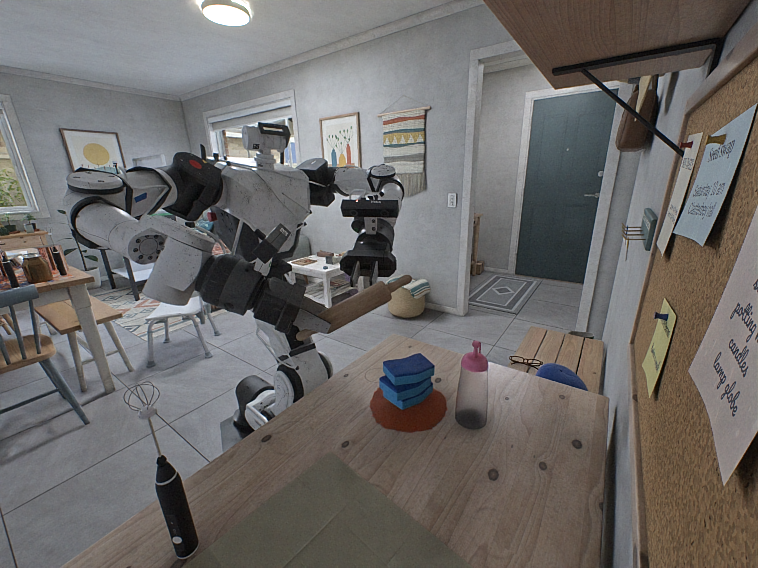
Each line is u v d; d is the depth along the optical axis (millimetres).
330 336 2668
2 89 3410
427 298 3179
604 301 2311
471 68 2399
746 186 202
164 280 489
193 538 452
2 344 1456
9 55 3104
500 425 676
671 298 347
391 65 2762
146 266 3971
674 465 234
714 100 329
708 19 345
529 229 3952
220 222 1026
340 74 3076
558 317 2928
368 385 817
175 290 498
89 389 2046
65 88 3784
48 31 2639
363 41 2845
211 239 522
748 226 188
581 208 3588
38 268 1687
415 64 2642
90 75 3721
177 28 2637
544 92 3492
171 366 2283
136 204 677
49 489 1378
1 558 1126
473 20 2320
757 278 161
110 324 2120
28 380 2156
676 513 212
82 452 1565
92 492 1360
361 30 2745
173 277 492
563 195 3655
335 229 3650
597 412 707
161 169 762
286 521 494
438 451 615
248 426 1451
